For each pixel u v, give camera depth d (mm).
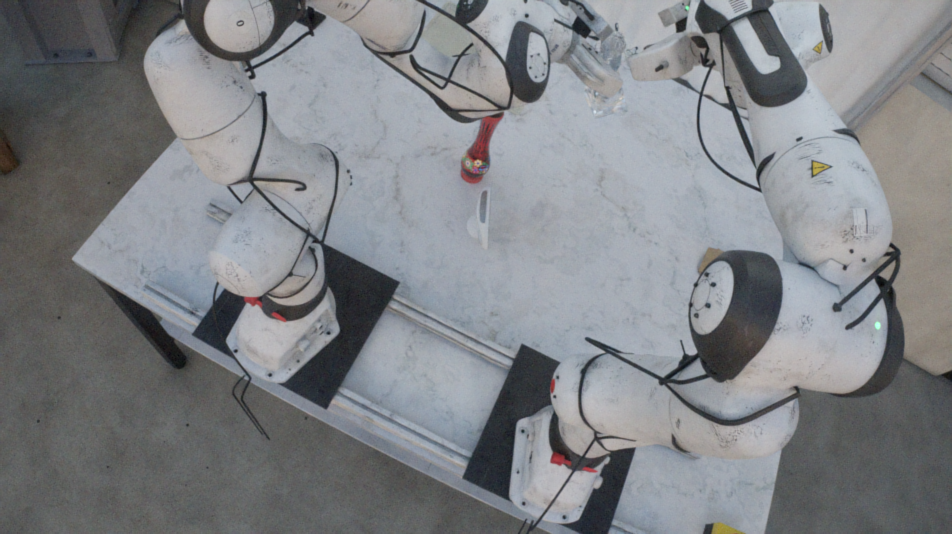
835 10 1335
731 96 730
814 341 459
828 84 1498
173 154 1229
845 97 1507
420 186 1331
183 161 1227
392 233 1260
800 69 545
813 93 539
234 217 750
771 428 509
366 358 1124
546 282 1288
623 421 706
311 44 1460
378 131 1376
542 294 1273
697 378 545
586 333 1253
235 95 626
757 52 582
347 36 1499
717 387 540
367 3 613
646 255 1382
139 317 1338
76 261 1071
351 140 1348
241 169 675
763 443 512
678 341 1294
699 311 498
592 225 1387
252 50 545
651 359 714
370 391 1096
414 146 1379
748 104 583
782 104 546
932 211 1729
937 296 2005
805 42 692
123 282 1077
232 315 1065
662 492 1126
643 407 666
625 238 1391
